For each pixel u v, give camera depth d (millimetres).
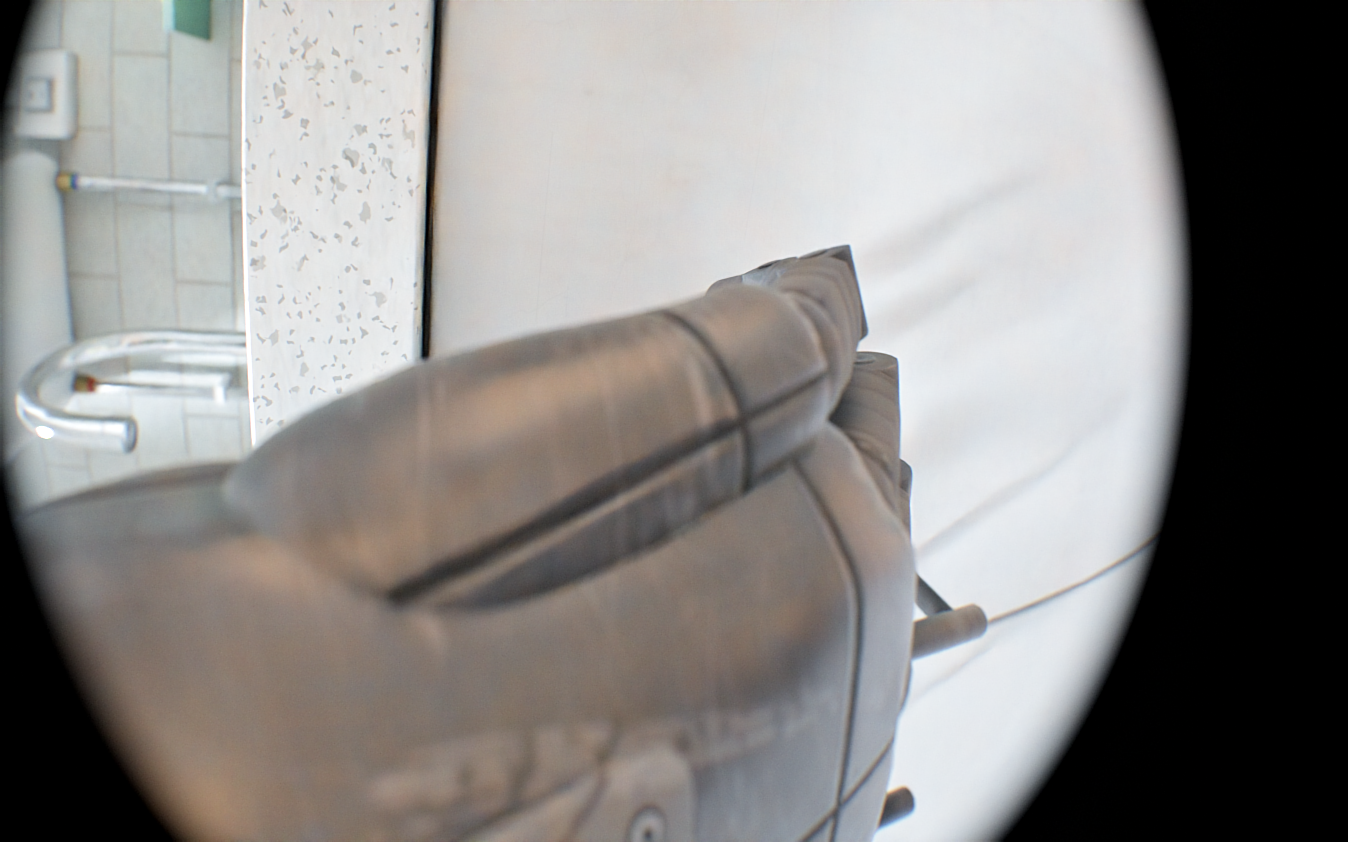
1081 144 193
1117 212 208
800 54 153
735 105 151
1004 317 199
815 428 57
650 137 147
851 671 52
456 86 131
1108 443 244
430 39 119
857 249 172
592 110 141
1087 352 221
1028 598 251
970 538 222
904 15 159
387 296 117
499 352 51
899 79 163
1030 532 237
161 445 654
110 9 539
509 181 140
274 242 109
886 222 173
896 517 65
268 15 100
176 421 654
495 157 137
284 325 113
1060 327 211
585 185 145
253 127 103
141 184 560
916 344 188
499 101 135
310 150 107
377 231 114
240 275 641
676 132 148
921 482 205
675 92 146
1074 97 187
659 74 144
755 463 53
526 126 138
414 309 119
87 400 617
